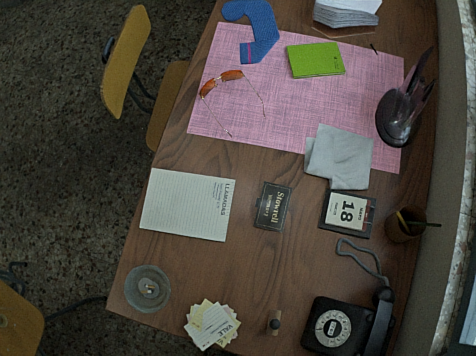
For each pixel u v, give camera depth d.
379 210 0.965
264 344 0.901
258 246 0.956
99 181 1.802
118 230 1.744
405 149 1.000
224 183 0.988
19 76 1.980
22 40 2.050
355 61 1.065
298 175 0.994
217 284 0.939
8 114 1.922
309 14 1.112
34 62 1.995
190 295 0.935
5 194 1.810
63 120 1.889
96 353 1.614
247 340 0.904
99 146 1.844
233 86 1.058
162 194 0.987
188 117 1.043
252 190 0.989
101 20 2.035
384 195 0.973
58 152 1.848
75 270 1.707
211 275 0.944
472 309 0.614
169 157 1.018
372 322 0.814
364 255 0.940
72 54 1.987
